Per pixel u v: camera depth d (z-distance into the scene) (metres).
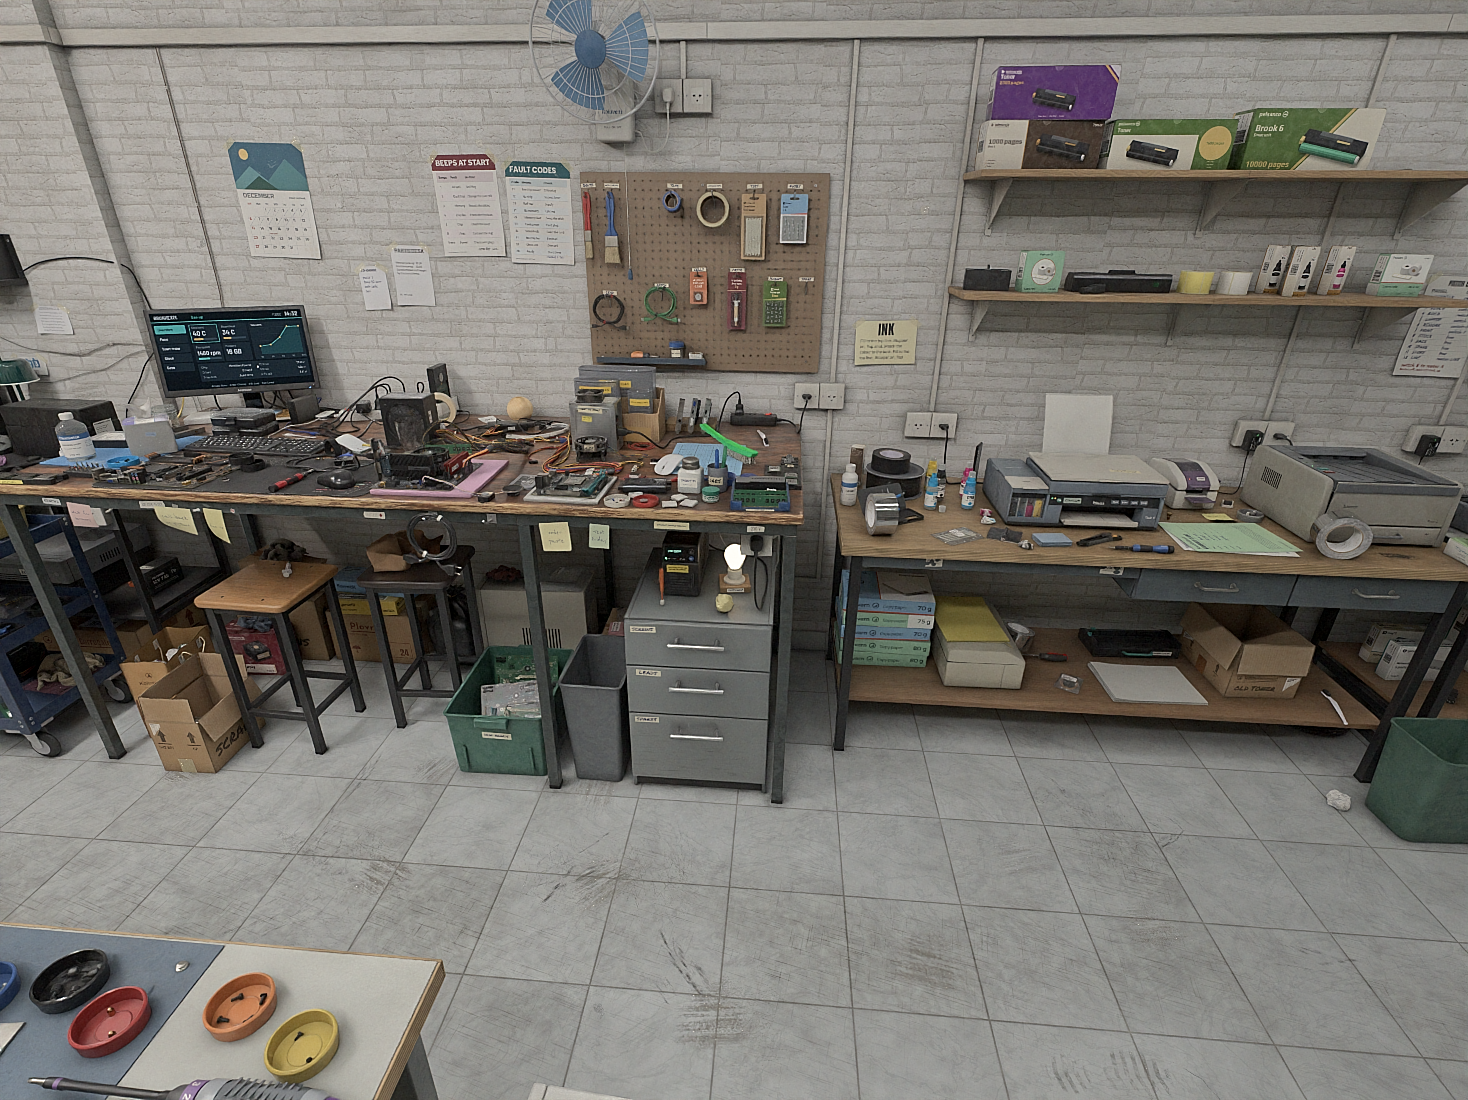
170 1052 0.789
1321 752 2.428
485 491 1.919
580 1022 1.600
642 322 2.461
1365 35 1.993
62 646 2.170
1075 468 2.192
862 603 2.423
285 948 0.902
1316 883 1.949
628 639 2.014
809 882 1.940
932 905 1.878
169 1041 0.799
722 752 2.157
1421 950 1.772
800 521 1.788
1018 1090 1.482
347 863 1.986
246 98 2.291
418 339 2.573
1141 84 2.082
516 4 2.125
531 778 2.289
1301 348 2.344
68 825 2.101
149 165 2.400
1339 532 2.071
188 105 2.313
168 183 2.419
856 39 2.085
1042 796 2.234
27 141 2.344
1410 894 1.919
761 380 2.533
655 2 2.095
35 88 2.275
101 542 2.700
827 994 1.661
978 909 1.868
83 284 2.529
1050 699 2.349
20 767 2.318
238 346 2.460
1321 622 2.678
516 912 1.850
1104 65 1.941
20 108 2.303
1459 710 2.312
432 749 2.410
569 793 2.231
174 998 0.841
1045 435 2.367
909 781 2.290
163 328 2.375
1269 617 2.472
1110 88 1.960
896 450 2.464
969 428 2.544
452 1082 1.488
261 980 0.850
